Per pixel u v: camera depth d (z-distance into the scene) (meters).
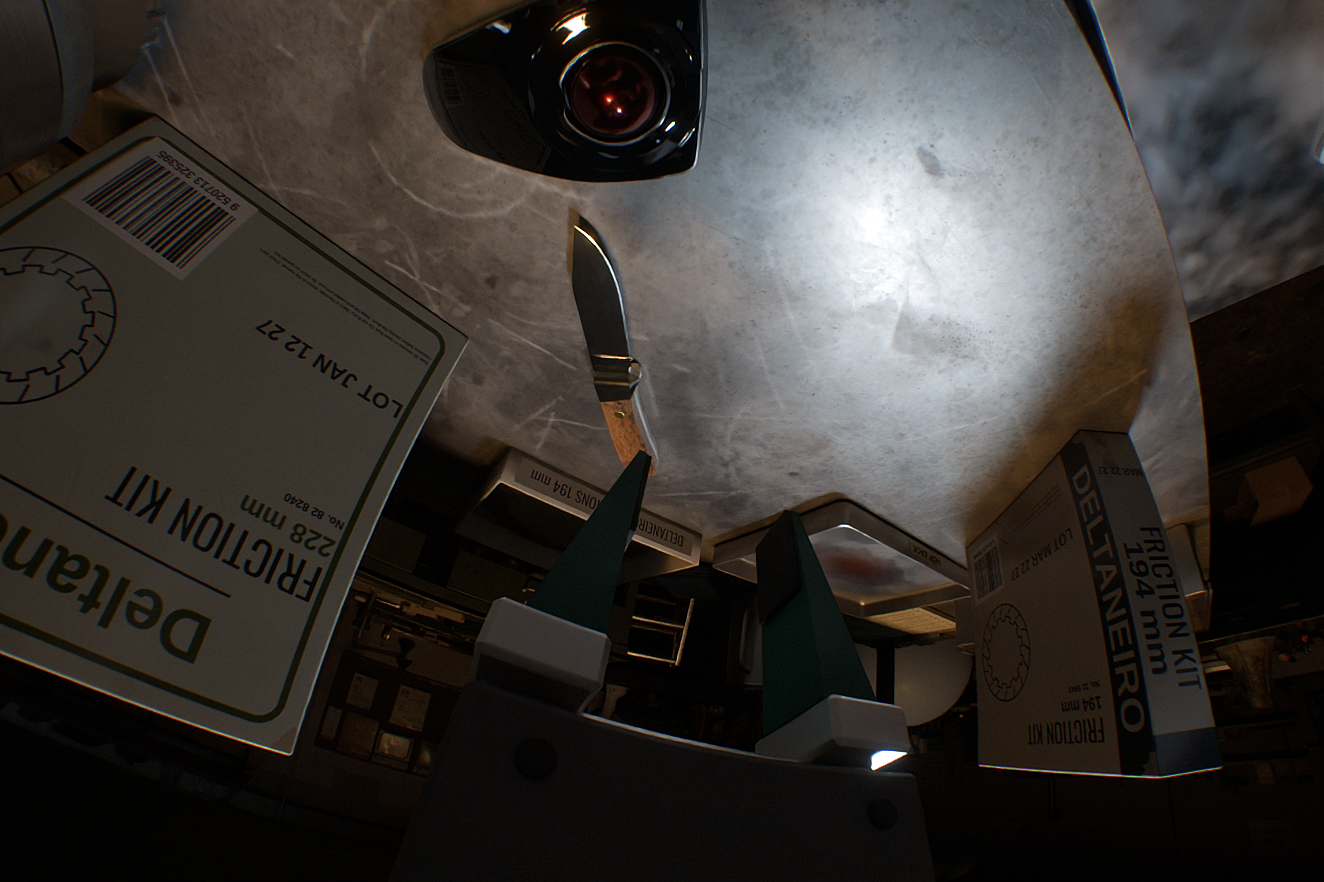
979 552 0.383
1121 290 0.160
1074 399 0.225
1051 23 0.090
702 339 0.247
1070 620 0.229
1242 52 0.109
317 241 0.207
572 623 0.078
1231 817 2.052
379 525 1.415
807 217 0.177
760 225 0.184
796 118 0.143
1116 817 2.886
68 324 0.105
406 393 0.232
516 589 1.621
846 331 0.224
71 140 0.141
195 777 2.038
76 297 0.109
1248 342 0.902
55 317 0.101
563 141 0.131
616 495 0.116
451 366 0.258
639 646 3.946
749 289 0.214
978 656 0.349
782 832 0.058
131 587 0.110
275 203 0.190
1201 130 0.146
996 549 0.350
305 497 0.178
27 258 0.093
